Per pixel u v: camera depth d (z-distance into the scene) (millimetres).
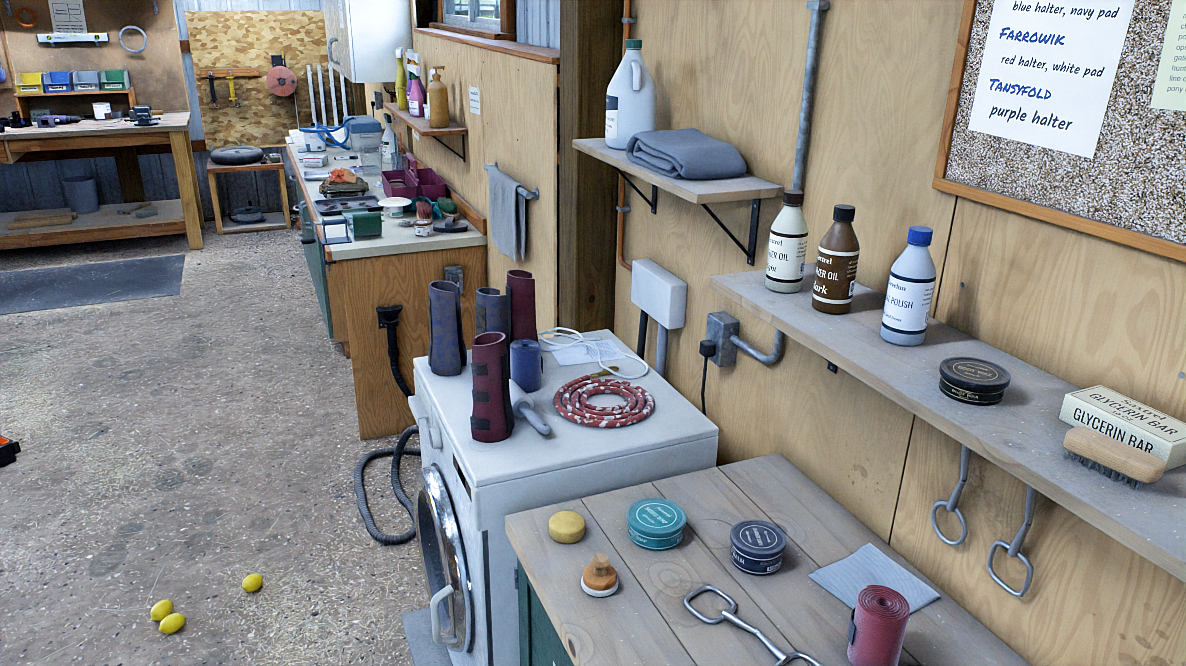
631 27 2096
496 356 1614
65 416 3540
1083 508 811
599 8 2119
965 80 1143
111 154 6079
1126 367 988
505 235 2812
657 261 2145
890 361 1117
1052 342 1080
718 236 1841
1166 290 930
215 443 3355
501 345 1615
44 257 5619
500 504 1596
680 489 1591
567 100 2254
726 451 1943
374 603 2494
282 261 5607
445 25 3783
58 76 5629
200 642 2330
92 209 5840
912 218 1285
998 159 1110
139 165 6215
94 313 4665
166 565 2639
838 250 1235
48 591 2511
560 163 2373
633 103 1872
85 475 3116
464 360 2013
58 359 4081
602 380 1922
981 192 1137
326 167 4449
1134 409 917
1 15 5384
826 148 1454
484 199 3219
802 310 1293
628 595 1308
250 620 2417
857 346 1164
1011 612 1206
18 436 3375
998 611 1229
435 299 1896
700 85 1822
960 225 1198
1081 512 814
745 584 1336
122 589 2528
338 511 2934
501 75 2789
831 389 1537
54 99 5680
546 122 2438
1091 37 962
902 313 1147
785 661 1172
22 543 2725
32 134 5138
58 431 3420
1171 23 875
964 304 1211
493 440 1674
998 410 988
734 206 1762
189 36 5981
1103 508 798
